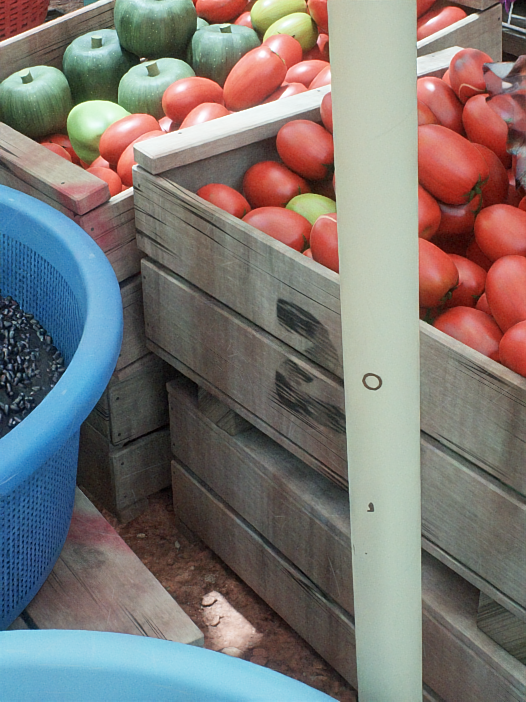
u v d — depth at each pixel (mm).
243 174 1266
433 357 933
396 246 514
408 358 544
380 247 513
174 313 1227
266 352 1117
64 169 1237
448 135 1055
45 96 1526
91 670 677
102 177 1288
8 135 1312
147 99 1478
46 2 1850
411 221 514
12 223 1175
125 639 688
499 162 1128
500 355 897
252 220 1134
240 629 1297
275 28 1518
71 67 1570
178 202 1149
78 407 890
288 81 1436
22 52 1589
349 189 505
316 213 1150
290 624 1266
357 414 561
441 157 1045
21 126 1537
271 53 1348
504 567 953
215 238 1119
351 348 546
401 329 535
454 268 981
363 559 604
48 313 1161
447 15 1468
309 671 1243
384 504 580
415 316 539
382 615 616
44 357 1104
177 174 1210
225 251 1114
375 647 629
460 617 1025
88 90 1571
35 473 921
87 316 993
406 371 547
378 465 569
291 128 1202
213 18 1635
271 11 1541
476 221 1055
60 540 1039
